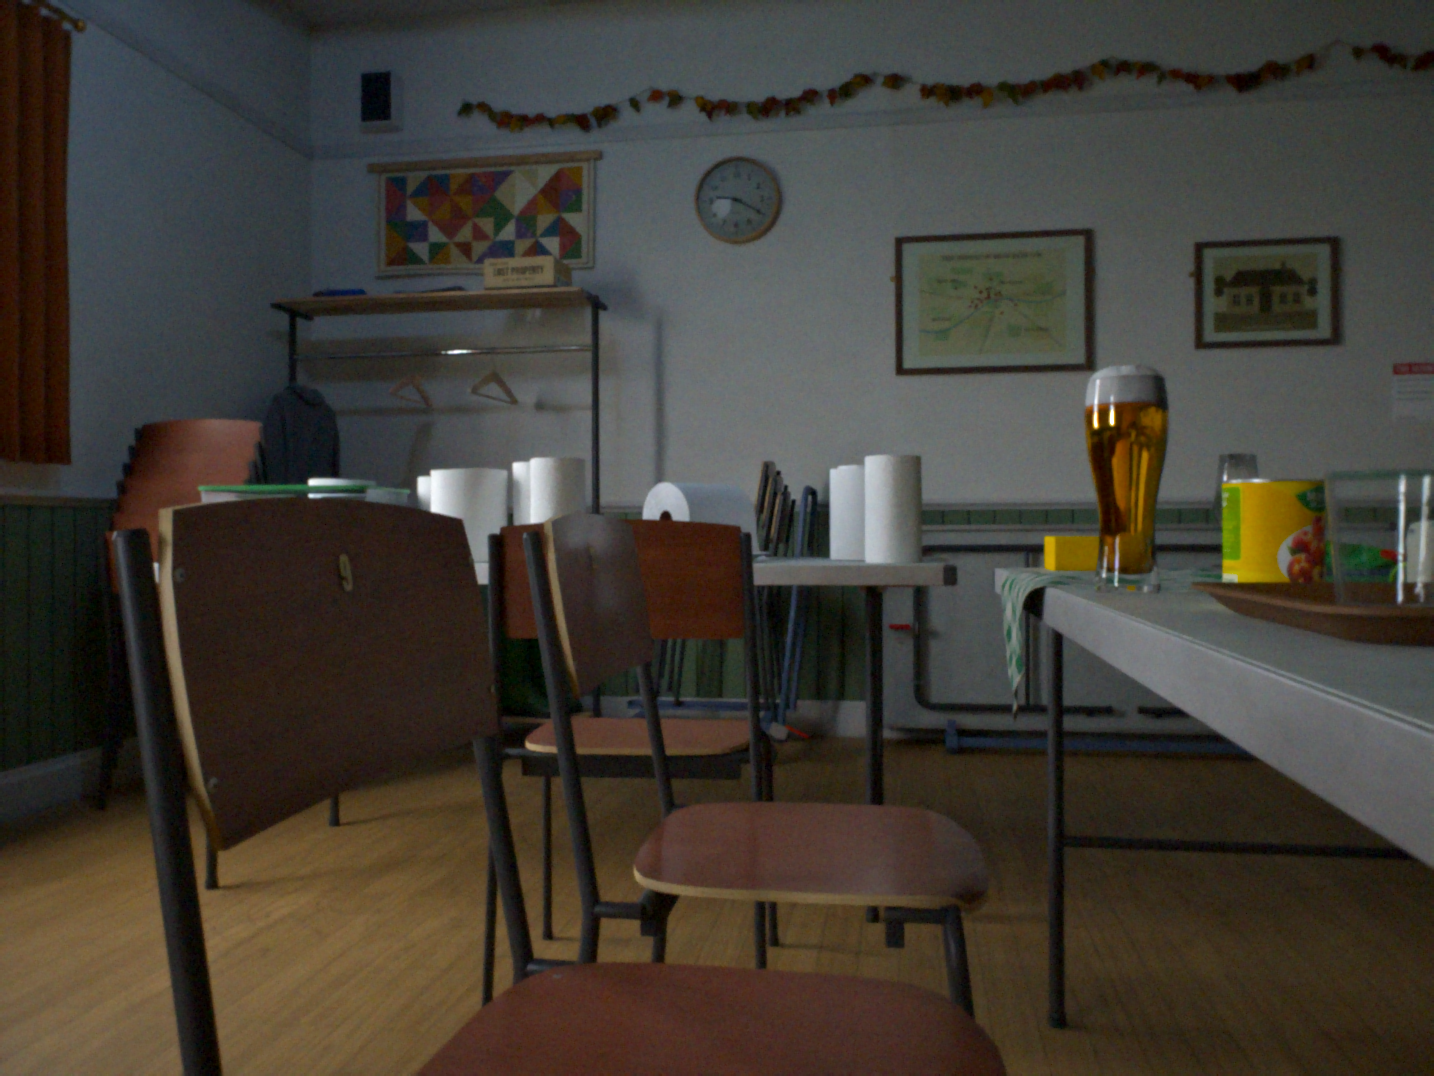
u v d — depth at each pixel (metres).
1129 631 0.836
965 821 3.314
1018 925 2.431
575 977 0.945
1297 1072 1.764
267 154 4.770
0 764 3.342
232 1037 1.901
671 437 4.852
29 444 3.360
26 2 3.361
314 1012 2.000
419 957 2.259
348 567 0.827
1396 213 4.399
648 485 4.867
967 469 4.655
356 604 0.831
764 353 4.789
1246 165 4.486
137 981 2.142
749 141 4.800
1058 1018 1.922
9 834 3.208
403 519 0.917
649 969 0.961
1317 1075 1.754
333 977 2.158
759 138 4.793
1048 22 4.607
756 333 4.794
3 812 3.332
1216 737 4.480
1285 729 0.493
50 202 3.454
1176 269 4.527
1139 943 2.322
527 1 4.898
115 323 3.847
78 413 3.673
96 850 3.041
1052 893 1.928
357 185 5.080
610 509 4.877
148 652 0.615
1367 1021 1.947
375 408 5.065
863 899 1.158
